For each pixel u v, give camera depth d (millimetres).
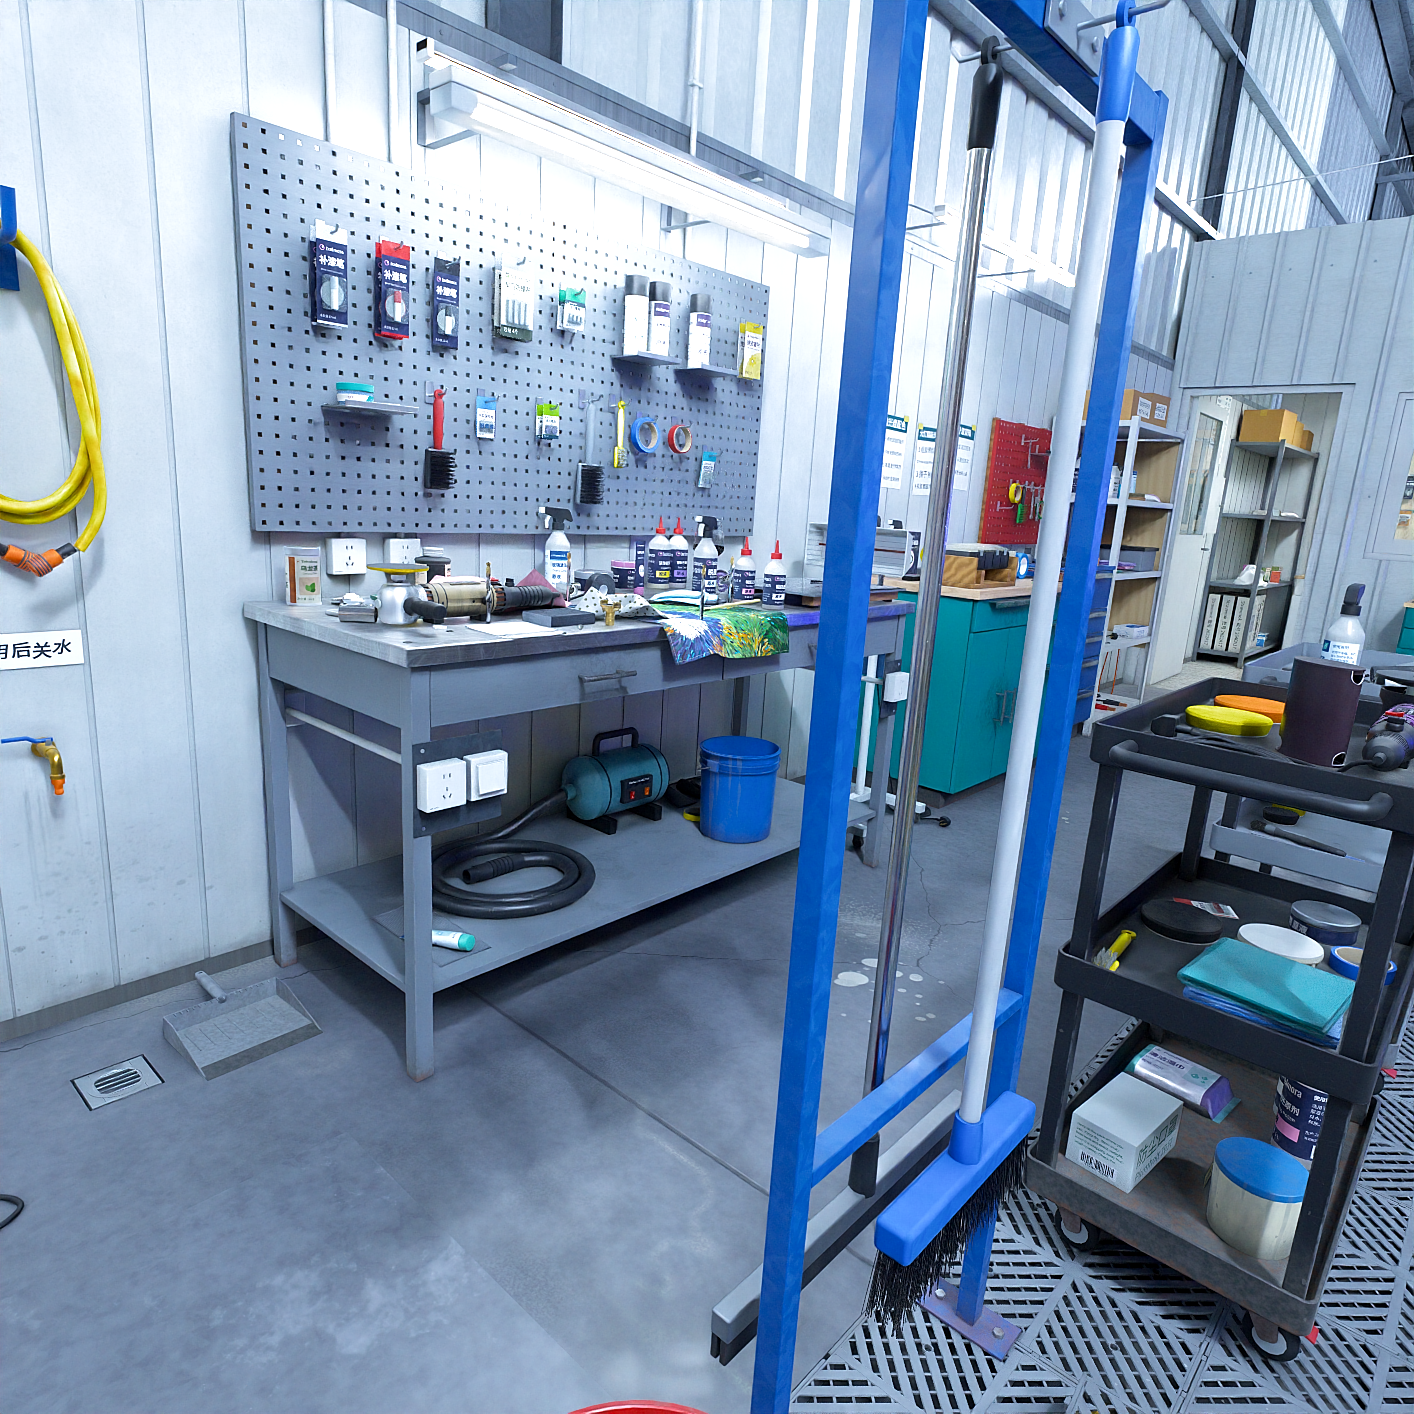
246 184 1950
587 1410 756
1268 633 9011
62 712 1898
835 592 764
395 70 2116
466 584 1984
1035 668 931
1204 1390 1318
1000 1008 1226
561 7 2420
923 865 3179
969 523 4639
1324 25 7635
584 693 2015
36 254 1630
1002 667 3834
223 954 2246
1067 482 889
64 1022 2012
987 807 3840
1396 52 9302
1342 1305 1513
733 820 2709
